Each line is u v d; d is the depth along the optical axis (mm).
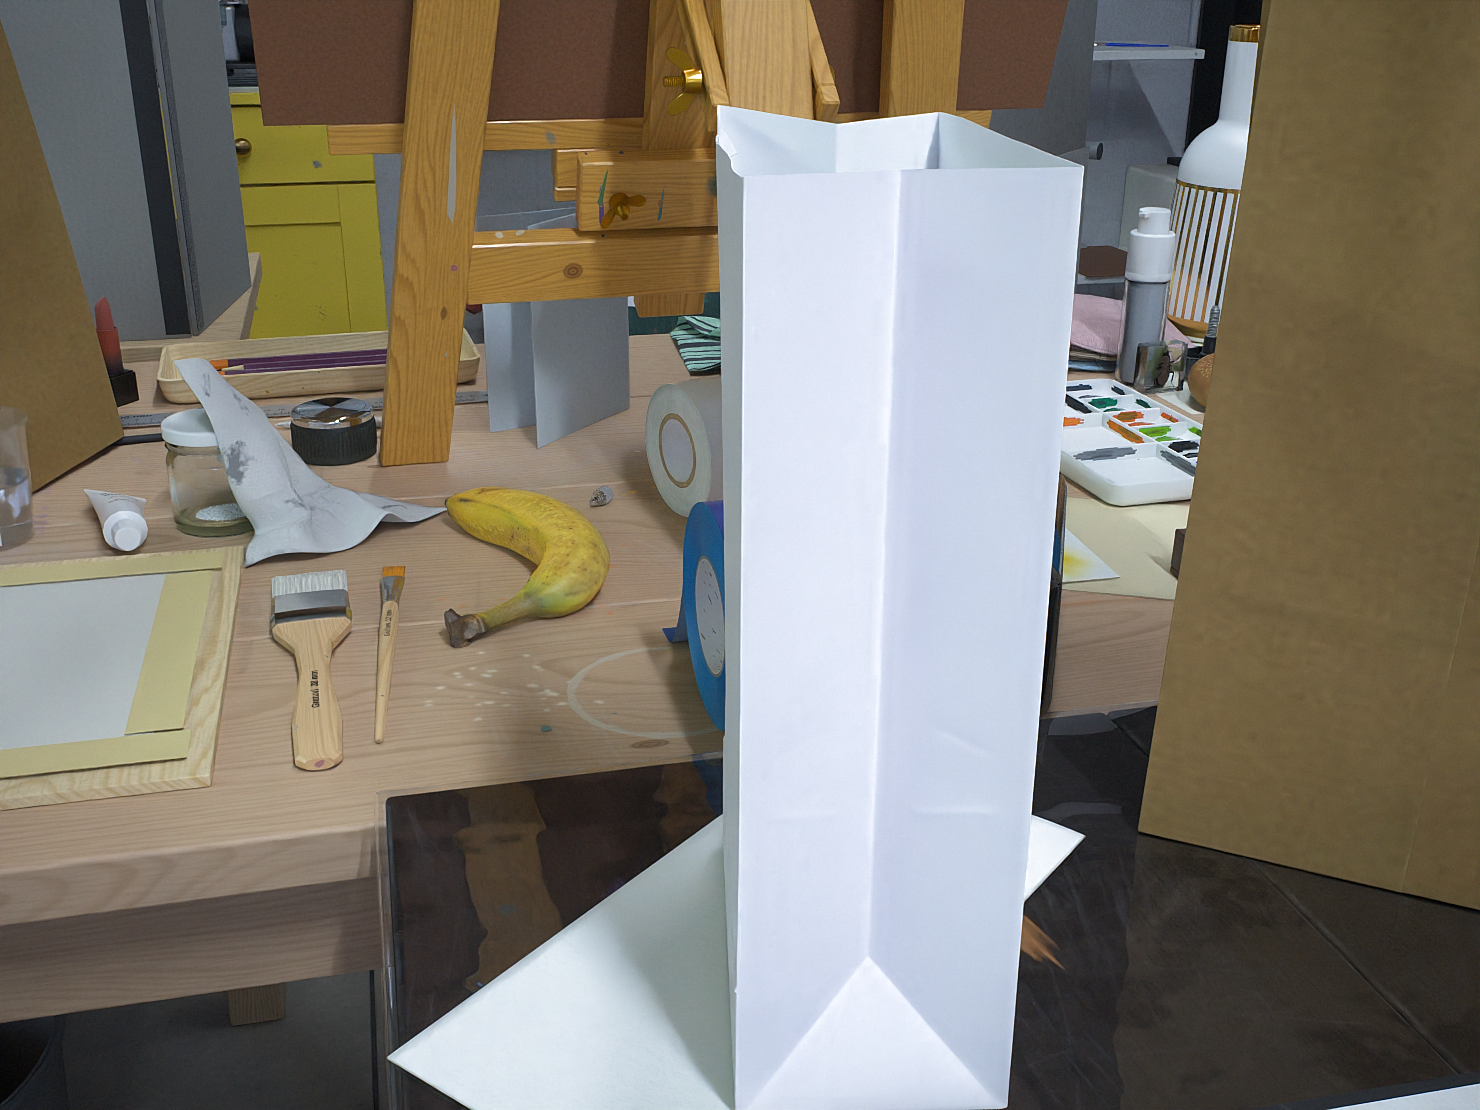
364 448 1013
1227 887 524
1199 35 3644
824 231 338
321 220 2857
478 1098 422
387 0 840
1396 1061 443
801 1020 416
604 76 901
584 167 897
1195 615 525
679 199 927
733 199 337
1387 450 482
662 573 841
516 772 641
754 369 339
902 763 397
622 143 933
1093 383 1155
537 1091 425
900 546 376
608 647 753
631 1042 444
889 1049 419
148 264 1266
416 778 636
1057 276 334
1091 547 878
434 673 725
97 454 1024
